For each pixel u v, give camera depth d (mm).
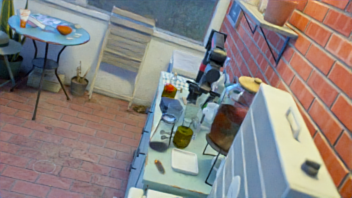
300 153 657
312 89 1112
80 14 2949
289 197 542
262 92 941
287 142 682
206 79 1410
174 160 1290
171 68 2664
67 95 2963
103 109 3063
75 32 2621
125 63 3067
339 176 850
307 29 1285
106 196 2126
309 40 1245
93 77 3020
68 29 2530
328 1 1188
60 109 2823
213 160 1286
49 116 2680
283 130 731
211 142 1228
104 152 2514
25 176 2045
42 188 2007
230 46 2452
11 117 2505
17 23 2376
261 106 904
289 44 1419
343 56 994
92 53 3118
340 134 899
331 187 579
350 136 859
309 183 566
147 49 3034
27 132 2416
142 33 3052
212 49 1391
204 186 1216
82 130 2665
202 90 1352
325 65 1077
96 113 2960
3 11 2685
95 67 3180
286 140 690
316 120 1032
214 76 1343
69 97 3045
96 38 3058
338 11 1102
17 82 2973
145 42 3010
